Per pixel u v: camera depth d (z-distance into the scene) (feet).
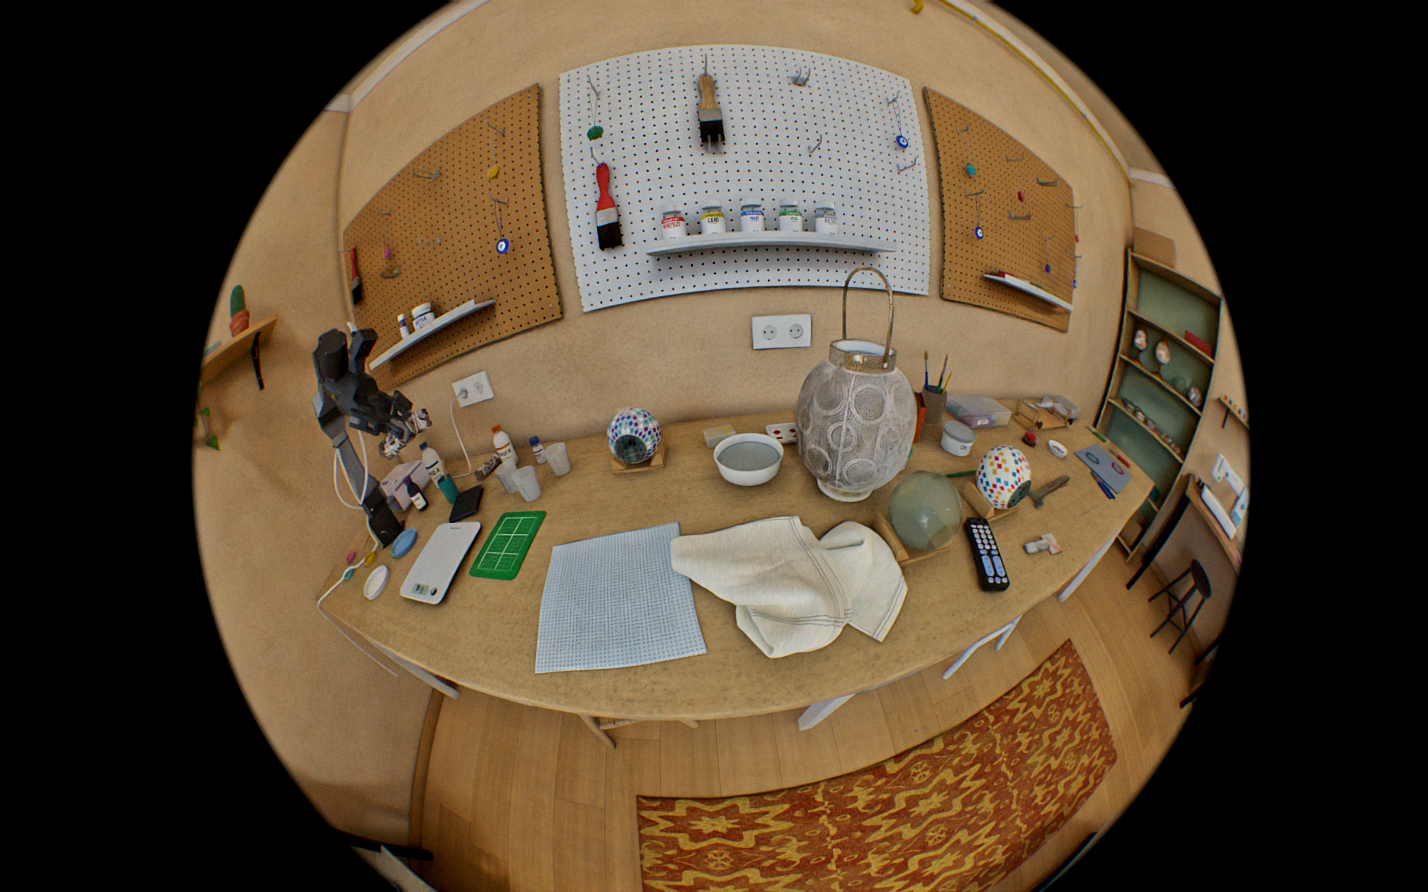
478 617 1.168
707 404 2.742
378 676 1.367
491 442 2.733
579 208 1.619
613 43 0.668
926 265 1.972
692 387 2.640
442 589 1.224
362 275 1.228
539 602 1.284
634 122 1.244
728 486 1.941
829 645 1.041
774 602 1.136
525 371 2.375
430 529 1.748
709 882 0.929
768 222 1.827
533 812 1.361
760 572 1.256
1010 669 2.105
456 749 1.698
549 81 0.816
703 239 1.642
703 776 2.024
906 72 0.761
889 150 1.369
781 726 2.437
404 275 1.475
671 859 1.164
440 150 0.855
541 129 1.140
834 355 1.352
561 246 1.823
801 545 1.390
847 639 1.047
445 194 1.180
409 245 1.322
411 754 1.151
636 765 2.107
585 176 1.468
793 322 2.326
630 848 1.239
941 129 1.097
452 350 2.052
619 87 1.002
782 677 0.962
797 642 0.955
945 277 2.018
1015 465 1.198
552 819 1.355
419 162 0.820
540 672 0.970
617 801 1.716
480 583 1.357
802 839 1.295
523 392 2.484
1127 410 2.179
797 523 1.512
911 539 1.378
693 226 1.821
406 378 2.068
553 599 1.295
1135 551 2.027
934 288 2.152
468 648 1.006
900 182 1.543
